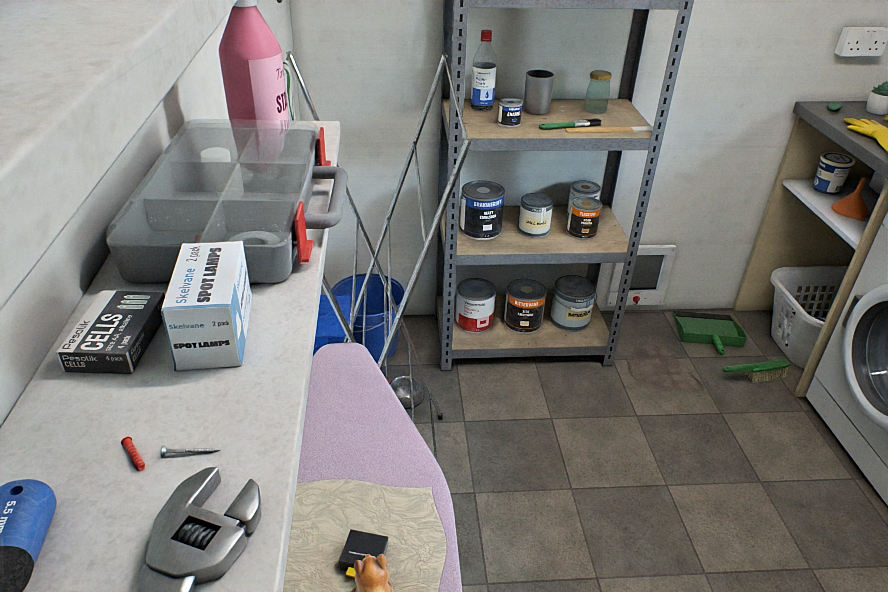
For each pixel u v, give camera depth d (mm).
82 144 161
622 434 2358
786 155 2578
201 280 576
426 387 2302
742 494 2165
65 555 432
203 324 552
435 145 2469
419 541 967
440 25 2238
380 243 1969
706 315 2942
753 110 2490
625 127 2176
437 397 2479
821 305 2871
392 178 2528
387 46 2262
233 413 536
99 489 474
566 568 1930
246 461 497
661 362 2679
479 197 2319
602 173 2584
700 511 2106
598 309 2787
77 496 469
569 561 1949
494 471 2206
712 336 2755
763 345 2790
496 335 2626
